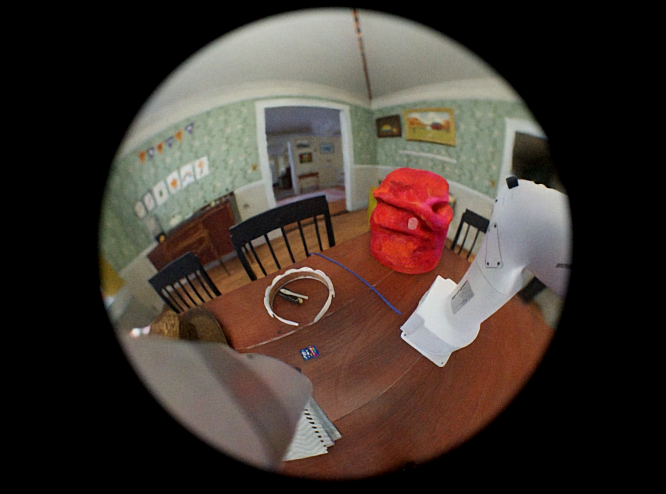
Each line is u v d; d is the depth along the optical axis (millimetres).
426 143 1243
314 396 94
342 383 117
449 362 90
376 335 190
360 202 2674
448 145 935
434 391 58
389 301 247
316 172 4308
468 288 87
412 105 909
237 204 1422
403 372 113
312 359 158
